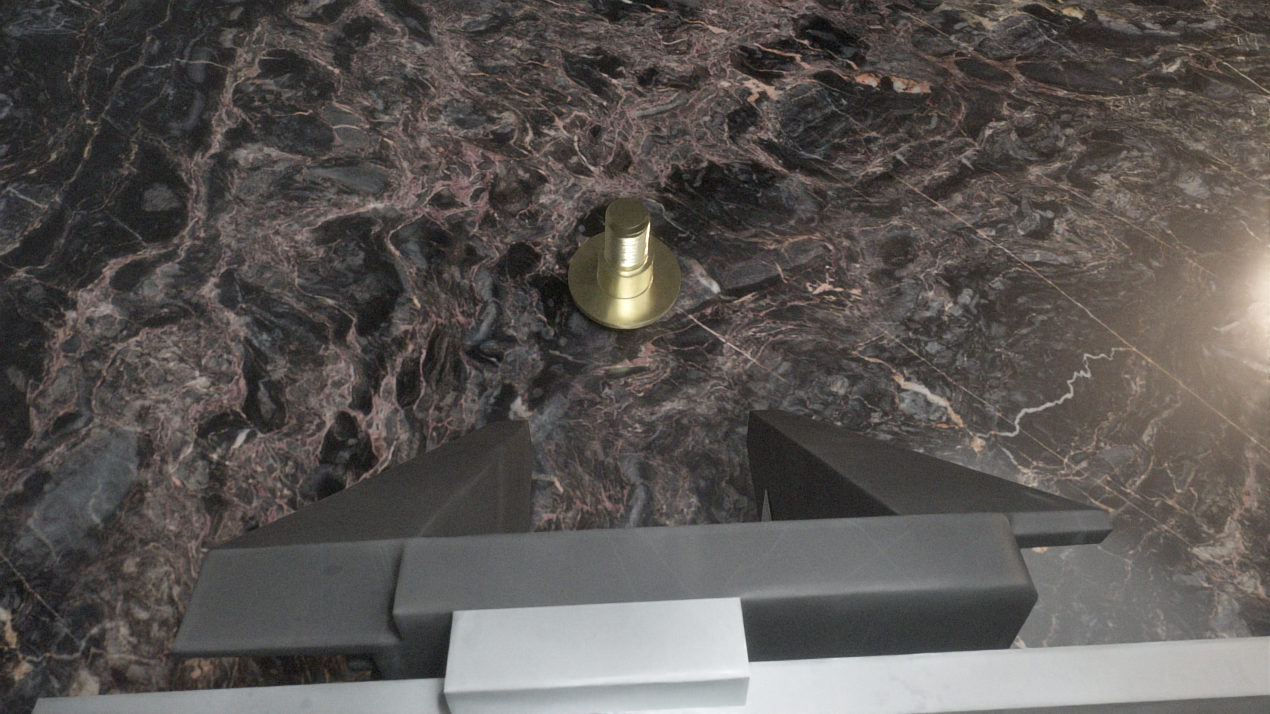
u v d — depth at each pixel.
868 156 0.311
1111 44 0.341
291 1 0.329
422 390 0.263
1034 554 0.250
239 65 0.314
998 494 0.090
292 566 0.078
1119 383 0.276
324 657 0.228
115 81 0.308
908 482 0.097
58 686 0.222
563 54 0.324
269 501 0.245
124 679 0.223
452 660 0.067
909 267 0.291
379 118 0.307
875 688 0.070
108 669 0.224
